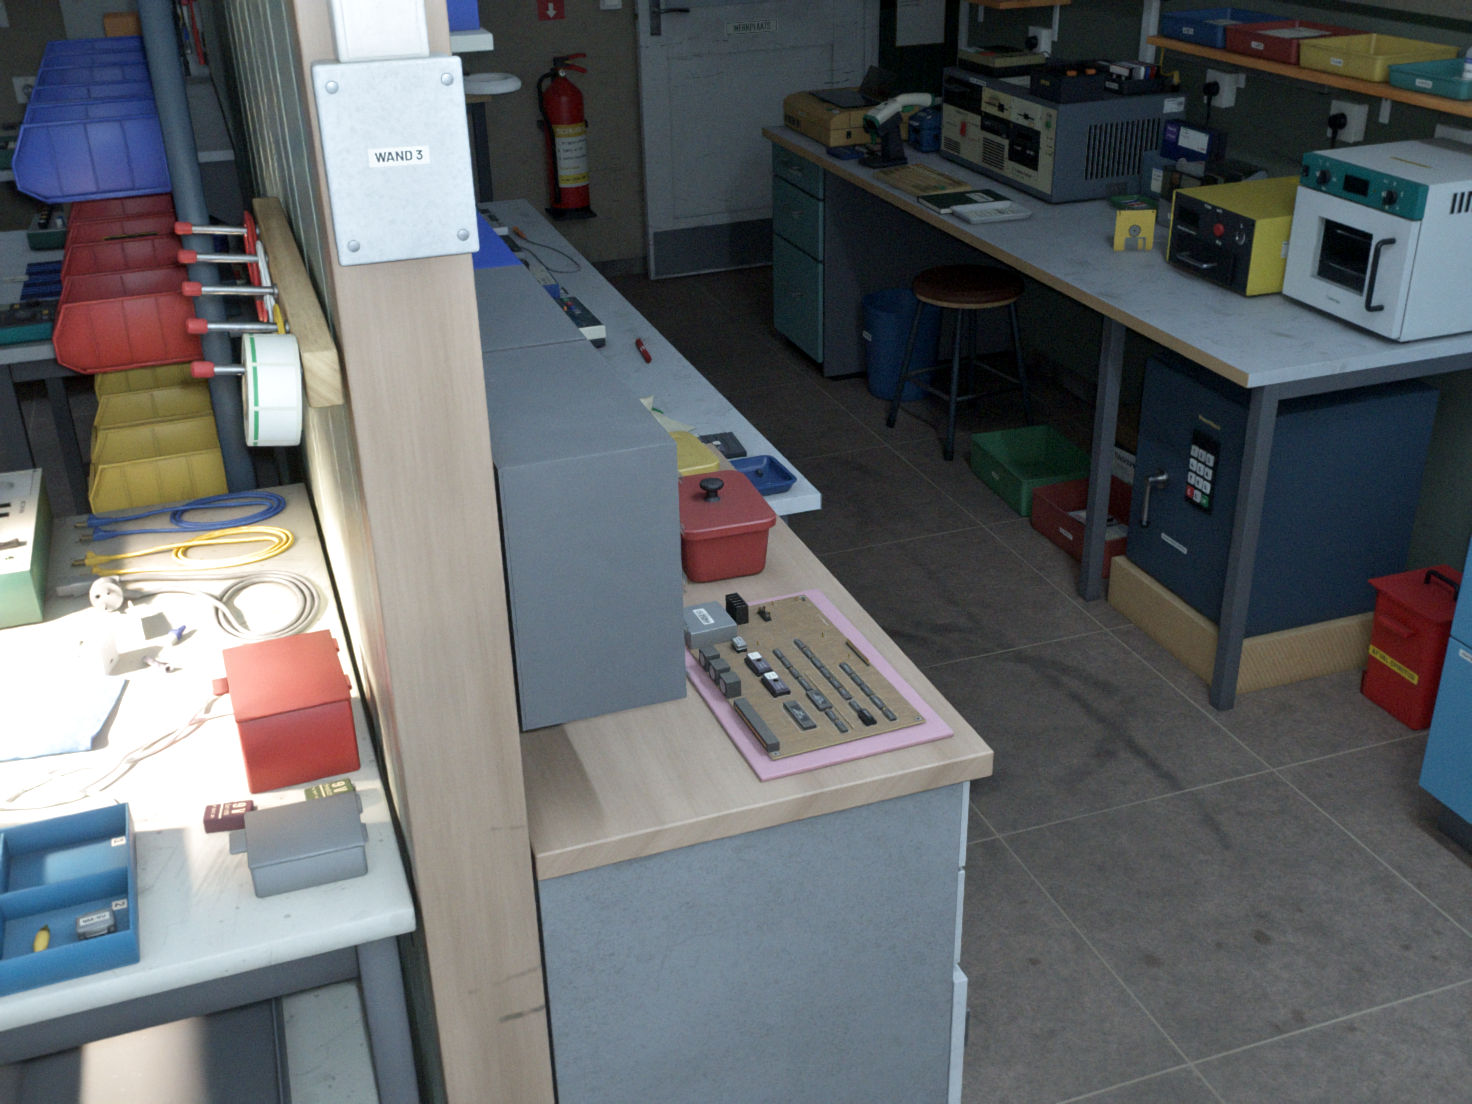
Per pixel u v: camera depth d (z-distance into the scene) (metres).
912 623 3.564
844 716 1.568
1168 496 3.365
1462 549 3.447
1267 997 2.451
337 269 1.112
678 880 1.462
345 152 1.035
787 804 1.462
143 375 2.673
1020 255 3.607
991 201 4.014
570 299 3.165
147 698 1.703
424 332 1.153
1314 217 3.102
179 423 2.372
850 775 1.491
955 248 4.983
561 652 1.315
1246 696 3.253
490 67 5.698
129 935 1.300
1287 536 3.152
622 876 1.437
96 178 2.059
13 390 3.013
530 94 5.787
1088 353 4.790
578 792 1.474
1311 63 3.319
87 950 1.292
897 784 1.499
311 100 1.059
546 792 1.475
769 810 1.458
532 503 1.248
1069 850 2.794
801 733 1.541
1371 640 3.186
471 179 1.071
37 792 1.546
